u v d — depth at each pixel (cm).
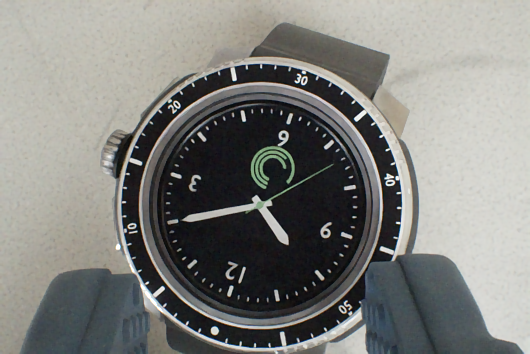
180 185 13.0
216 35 19.6
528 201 18.4
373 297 9.7
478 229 18.5
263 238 12.8
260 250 12.8
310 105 12.6
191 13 19.7
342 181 12.7
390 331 8.5
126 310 9.1
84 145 20.0
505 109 18.5
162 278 12.8
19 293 20.1
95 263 19.8
